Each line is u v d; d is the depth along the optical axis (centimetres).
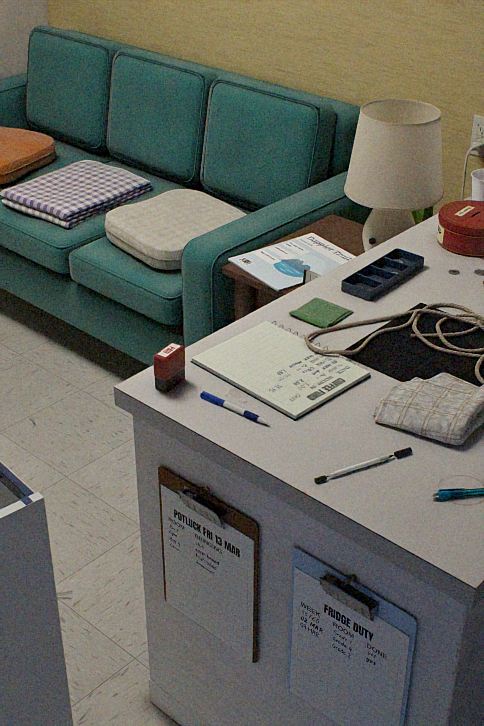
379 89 304.7
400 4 288.4
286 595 163.6
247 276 250.5
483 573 132.8
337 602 153.7
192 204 303.8
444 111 292.4
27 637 151.5
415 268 205.9
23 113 385.4
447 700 146.4
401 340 183.2
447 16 279.8
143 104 337.2
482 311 192.8
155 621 197.3
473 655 154.0
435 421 157.3
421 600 141.7
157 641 200.0
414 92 296.7
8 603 145.9
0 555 141.0
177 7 348.1
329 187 294.2
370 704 158.1
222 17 335.9
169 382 168.3
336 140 302.6
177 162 333.0
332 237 269.9
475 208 218.0
